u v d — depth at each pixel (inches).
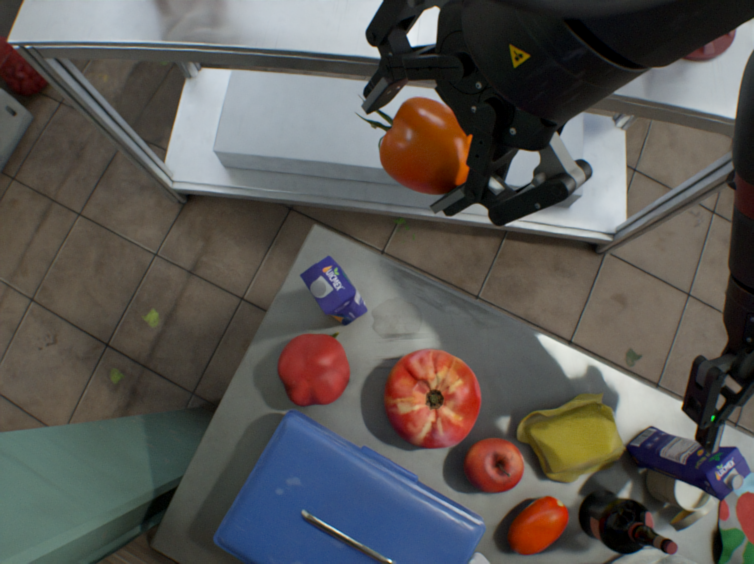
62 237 57.70
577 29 6.48
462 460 23.61
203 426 46.25
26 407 53.95
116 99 61.13
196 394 54.60
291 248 57.77
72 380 54.64
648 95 27.14
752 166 11.54
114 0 27.92
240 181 52.84
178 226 58.10
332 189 52.78
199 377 55.00
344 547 19.80
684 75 27.48
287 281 25.06
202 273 57.12
